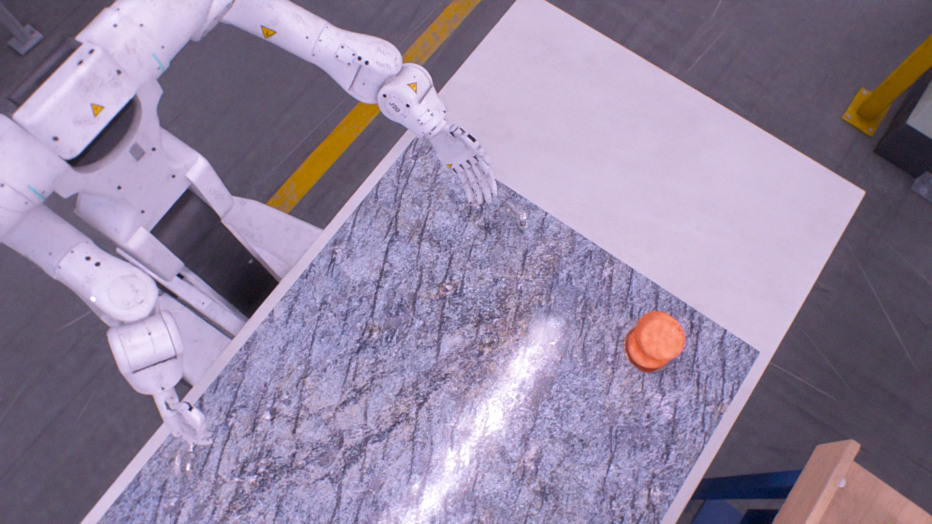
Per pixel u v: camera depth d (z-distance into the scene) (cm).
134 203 108.9
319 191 235.3
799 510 116.8
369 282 143.4
